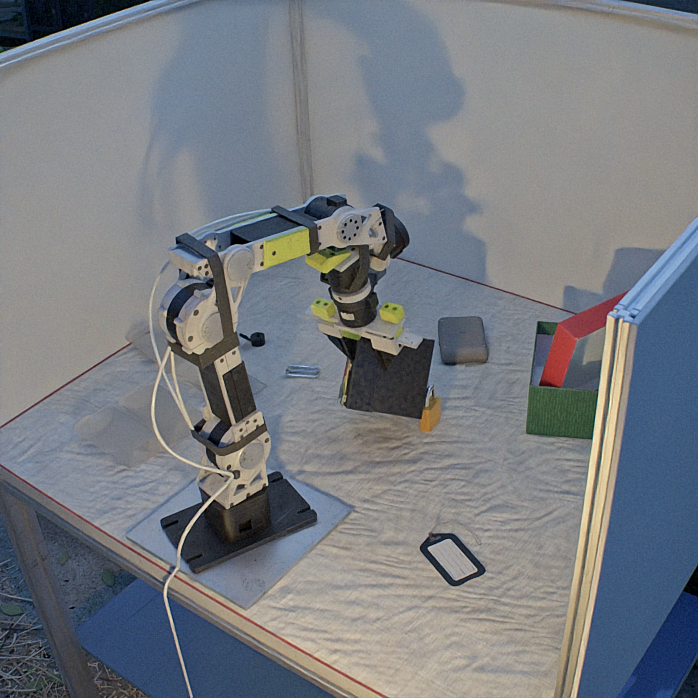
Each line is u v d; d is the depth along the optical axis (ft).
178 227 6.374
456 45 5.977
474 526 4.794
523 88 5.840
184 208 6.363
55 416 5.691
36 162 5.261
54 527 8.648
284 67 6.717
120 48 5.480
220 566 4.591
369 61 6.446
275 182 7.043
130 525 4.890
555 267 6.340
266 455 4.633
